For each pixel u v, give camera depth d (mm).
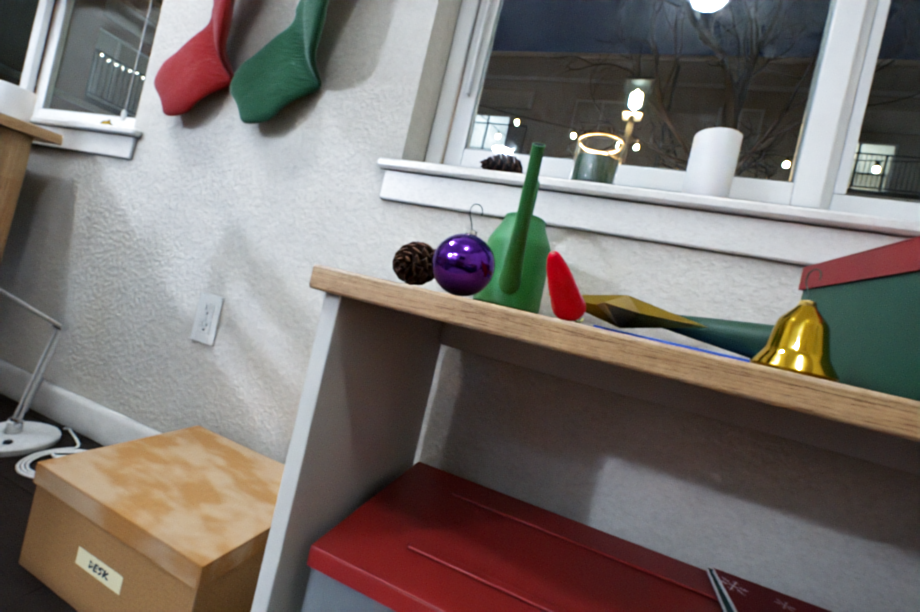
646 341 323
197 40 1002
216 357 965
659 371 319
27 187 1243
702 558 634
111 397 1065
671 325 461
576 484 699
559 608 428
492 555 500
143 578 556
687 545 642
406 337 610
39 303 1185
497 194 768
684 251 673
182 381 993
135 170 1099
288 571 452
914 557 558
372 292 402
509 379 747
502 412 747
